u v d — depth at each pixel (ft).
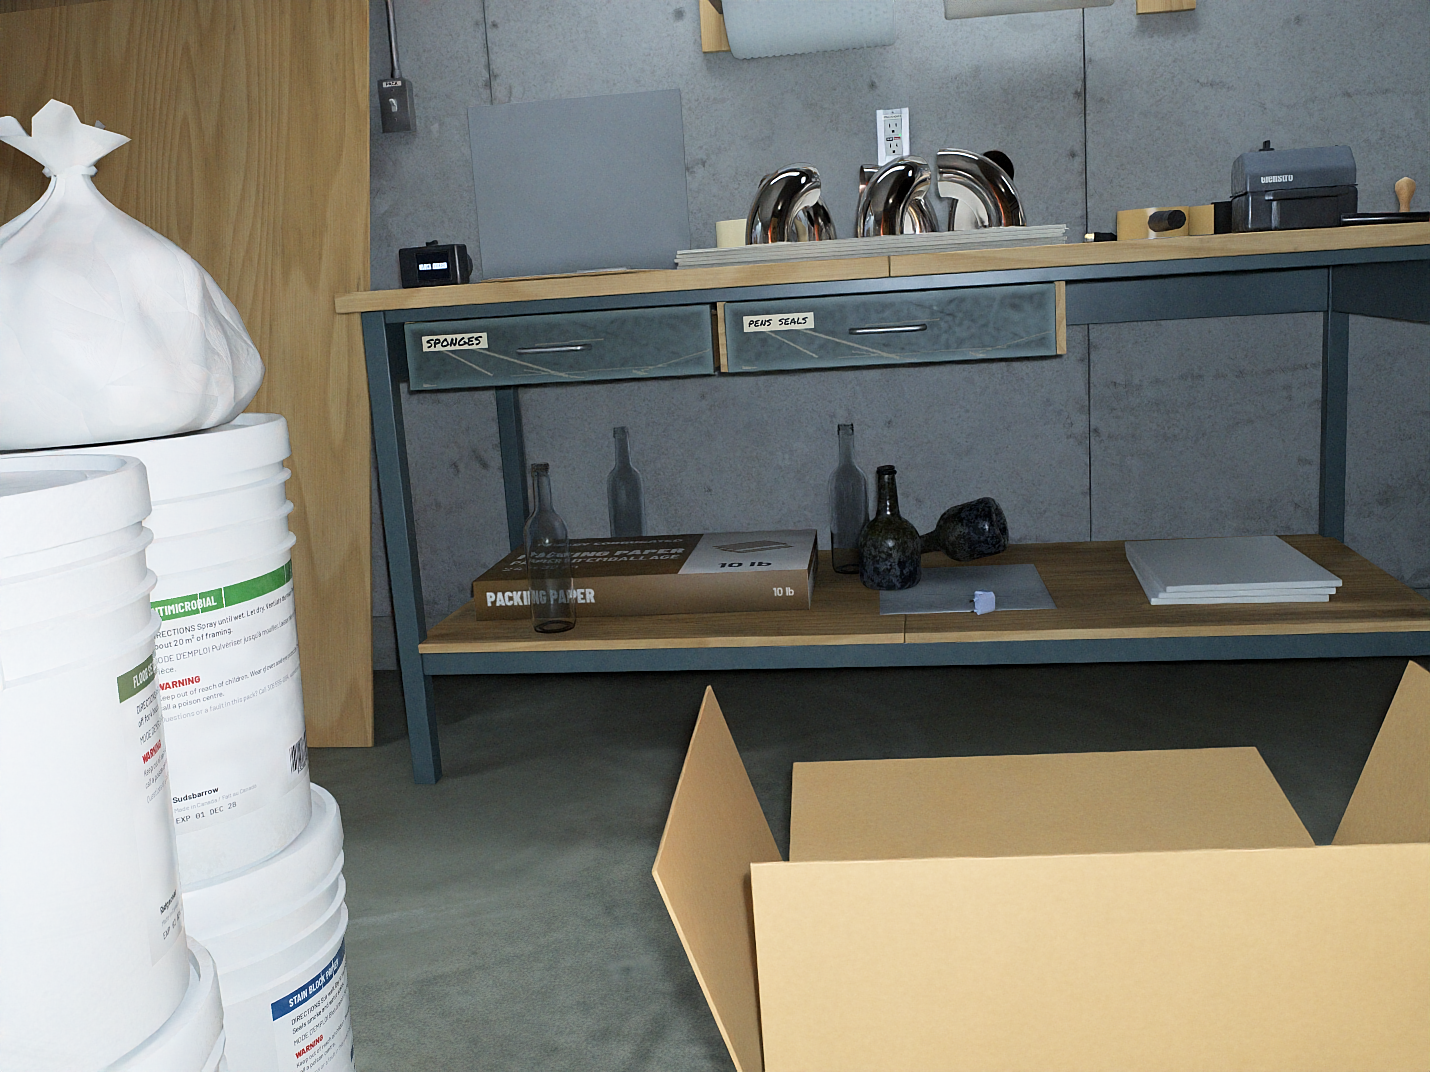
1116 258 6.536
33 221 3.516
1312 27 8.432
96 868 2.736
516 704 9.216
